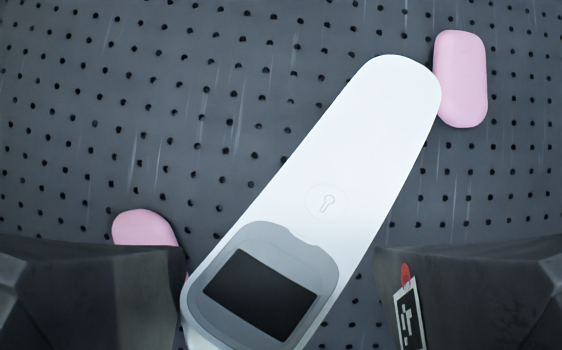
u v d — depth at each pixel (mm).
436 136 375
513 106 396
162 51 367
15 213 282
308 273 104
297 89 374
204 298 92
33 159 307
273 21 393
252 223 113
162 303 80
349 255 109
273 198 121
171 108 350
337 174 131
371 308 308
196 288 94
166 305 82
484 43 417
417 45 405
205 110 355
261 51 381
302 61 383
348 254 109
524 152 380
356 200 124
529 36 429
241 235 110
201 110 354
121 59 358
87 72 348
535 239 61
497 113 391
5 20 349
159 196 320
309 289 100
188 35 376
